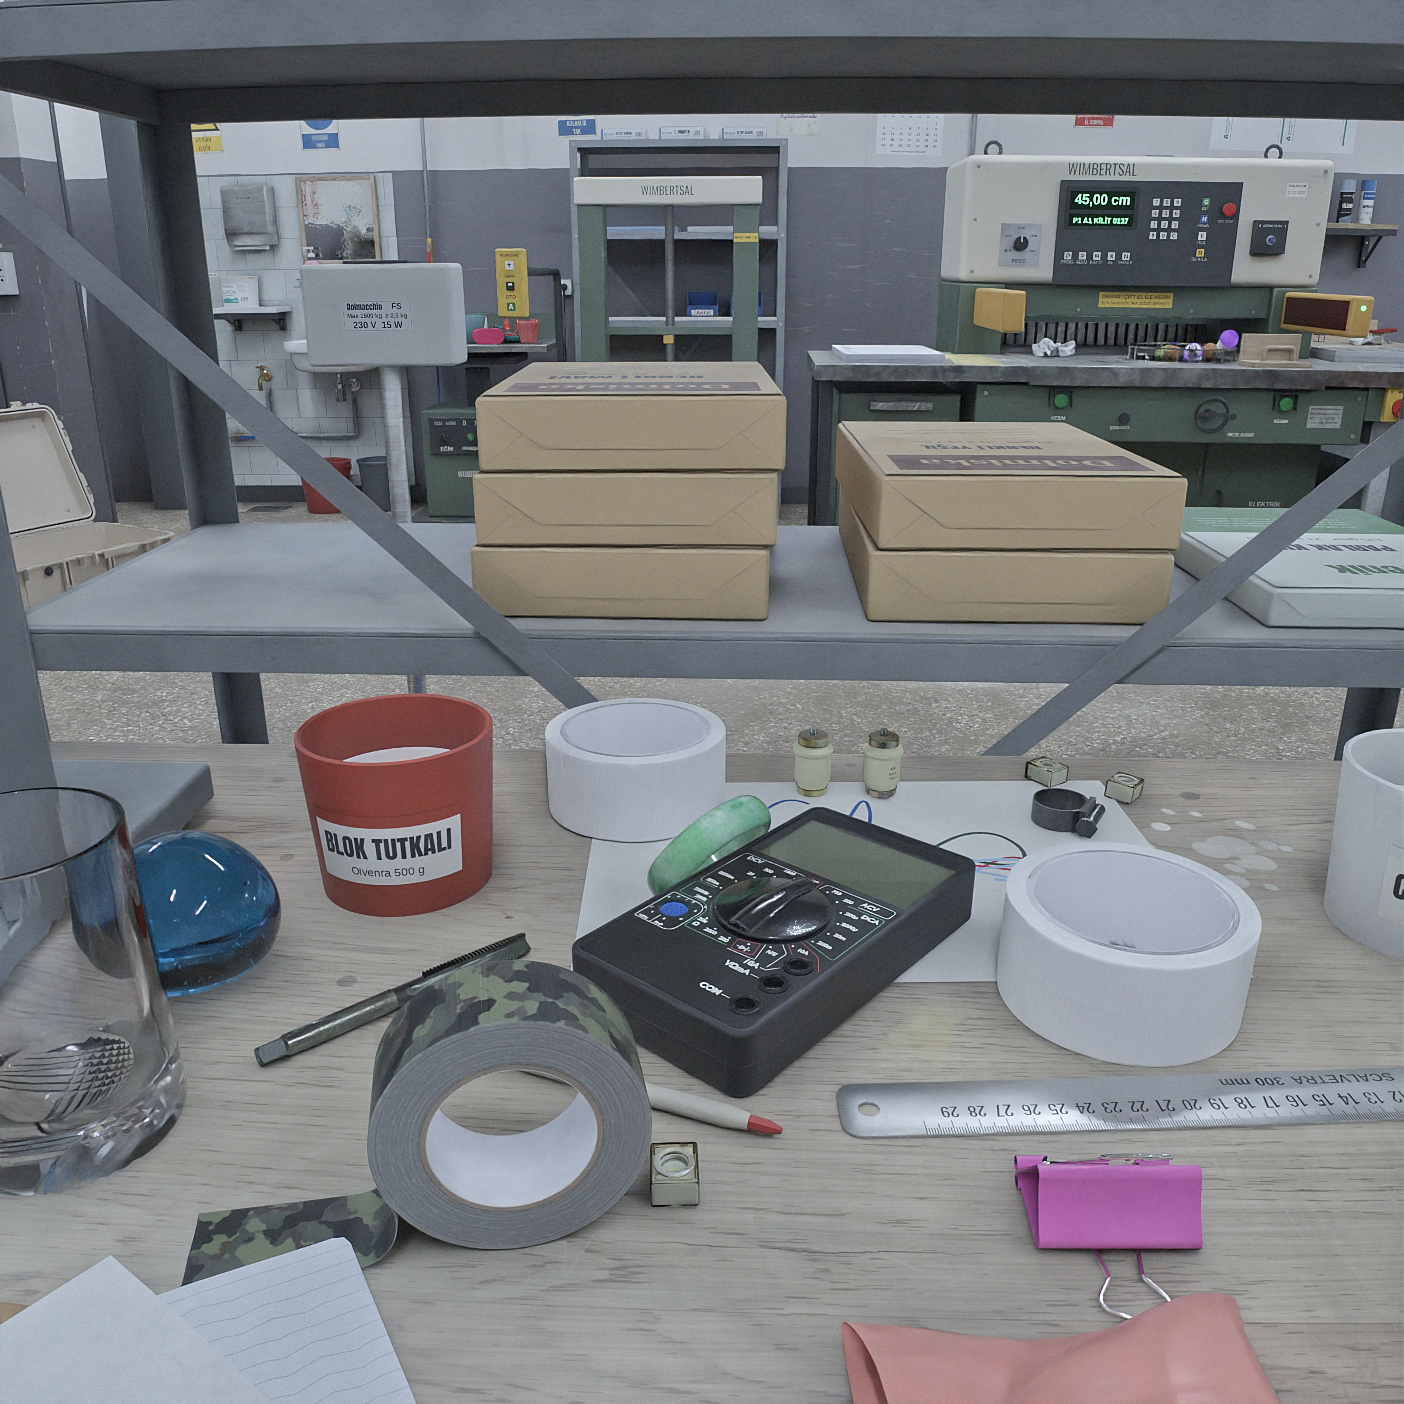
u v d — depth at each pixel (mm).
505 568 840
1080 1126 419
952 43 850
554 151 5744
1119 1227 361
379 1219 375
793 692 3514
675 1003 442
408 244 5925
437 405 5746
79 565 4165
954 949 530
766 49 879
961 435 994
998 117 5601
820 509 3928
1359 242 5712
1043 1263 362
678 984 454
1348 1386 318
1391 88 988
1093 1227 362
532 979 361
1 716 469
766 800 679
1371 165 5588
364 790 532
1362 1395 315
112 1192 389
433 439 5572
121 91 972
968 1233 374
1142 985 439
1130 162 3939
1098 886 523
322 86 1027
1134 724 3264
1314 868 601
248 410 769
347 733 602
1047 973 460
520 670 830
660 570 834
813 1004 454
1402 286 5772
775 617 855
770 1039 436
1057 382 3723
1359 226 5488
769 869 538
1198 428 3749
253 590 931
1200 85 996
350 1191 391
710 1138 416
